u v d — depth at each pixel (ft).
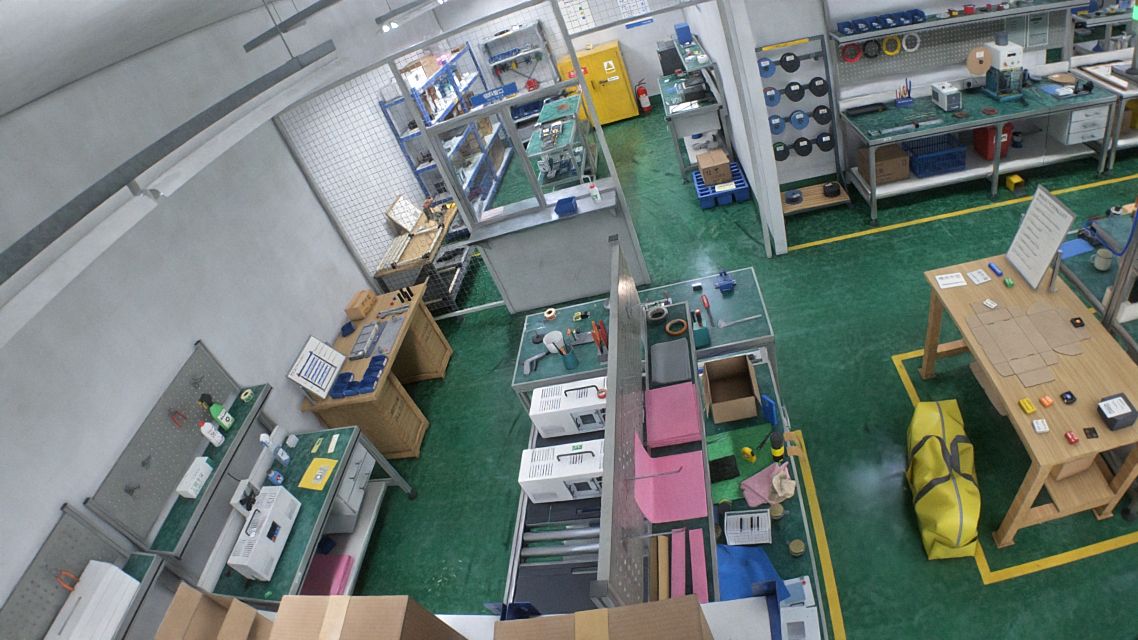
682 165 18.585
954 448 7.175
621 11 23.754
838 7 12.467
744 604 2.885
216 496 9.218
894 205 14.159
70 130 7.296
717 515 6.622
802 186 15.985
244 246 11.331
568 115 19.376
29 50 4.521
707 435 7.725
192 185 10.029
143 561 6.771
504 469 11.815
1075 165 12.529
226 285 10.633
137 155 3.740
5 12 3.284
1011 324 6.985
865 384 10.187
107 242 3.198
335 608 2.831
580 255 14.864
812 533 8.336
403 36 20.853
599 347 9.300
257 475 10.072
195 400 9.134
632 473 5.118
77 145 7.427
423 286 14.446
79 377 7.026
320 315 13.563
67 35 4.970
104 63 7.673
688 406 6.148
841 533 8.125
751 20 13.062
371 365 12.065
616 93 24.953
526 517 7.786
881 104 13.603
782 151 14.746
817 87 13.420
